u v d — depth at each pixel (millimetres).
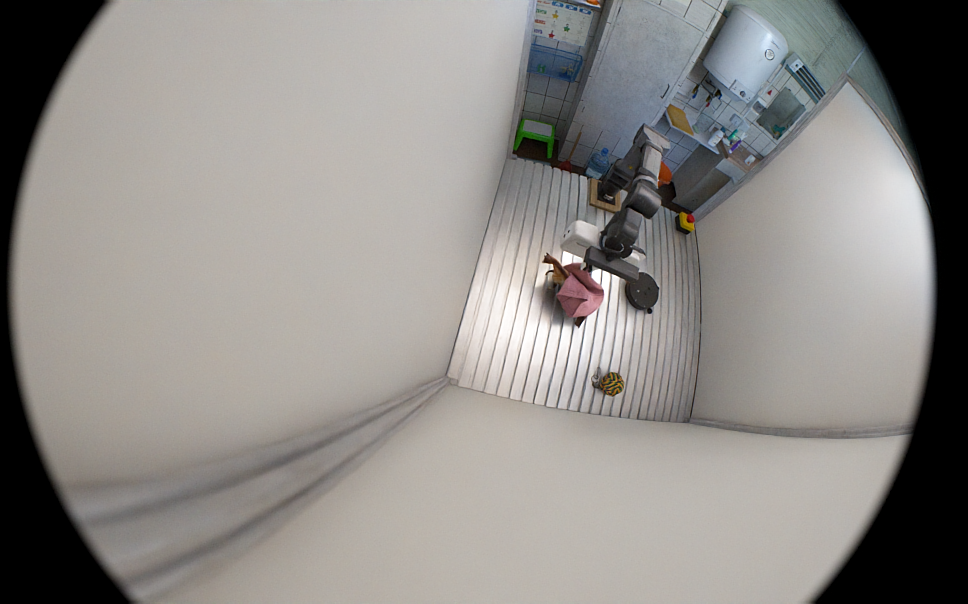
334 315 107
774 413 330
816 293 272
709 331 720
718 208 743
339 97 66
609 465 203
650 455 244
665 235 885
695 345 755
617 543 72
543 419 456
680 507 98
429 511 92
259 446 62
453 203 287
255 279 58
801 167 295
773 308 433
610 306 802
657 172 433
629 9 689
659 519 89
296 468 63
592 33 1076
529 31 462
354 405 145
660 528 79
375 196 116
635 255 532
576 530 88
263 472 55
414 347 276
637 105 1274
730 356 581
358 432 121
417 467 138
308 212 74
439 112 159
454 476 139
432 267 270
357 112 79
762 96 751
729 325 620
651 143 458
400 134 119
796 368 301
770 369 396
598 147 1765
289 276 73
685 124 1239
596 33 1028
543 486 145
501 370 759
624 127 1489
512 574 55
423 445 182
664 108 1196
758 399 407
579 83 1469
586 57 1272
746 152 1212
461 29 133
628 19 751
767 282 471
